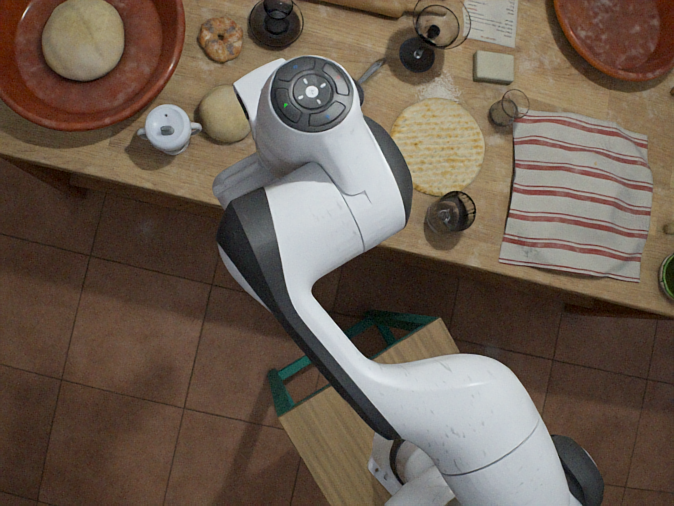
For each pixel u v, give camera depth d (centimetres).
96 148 119.7
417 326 143.9
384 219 55.1
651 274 134.7
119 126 120.7
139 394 197.2
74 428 193.3
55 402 193.1
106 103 119.4
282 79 51.1
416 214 127.9
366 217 54.3
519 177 128.9
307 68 51.3
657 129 137.8
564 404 217.3
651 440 221.4
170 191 121.2
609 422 219.4
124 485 194.1
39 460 190.8
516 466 53.2
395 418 54.2
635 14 138.1
